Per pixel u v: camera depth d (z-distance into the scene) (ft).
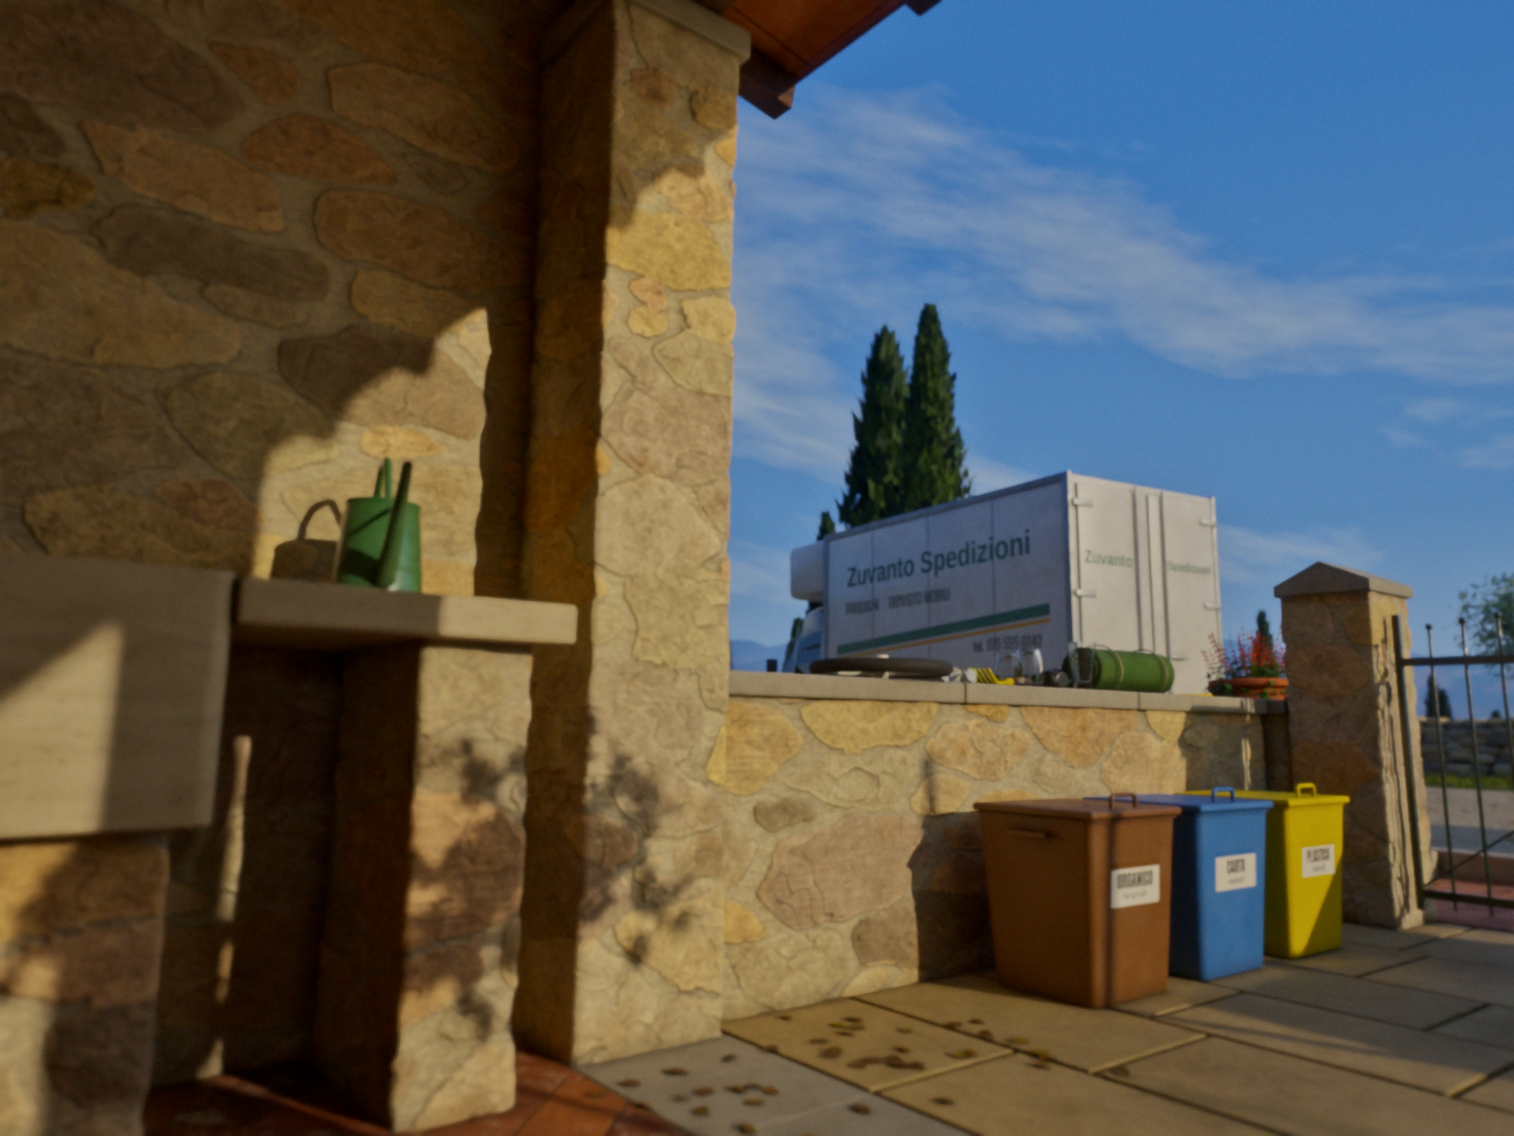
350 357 7.136
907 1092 6.005
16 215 6.071
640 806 6.852
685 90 7.811
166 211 6.548
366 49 7.472
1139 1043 7.023
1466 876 15.198
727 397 7.691
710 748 7.260
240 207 6.810
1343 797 10.416
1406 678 12.133
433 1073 5.479
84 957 4.589
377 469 6.676
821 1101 5.832
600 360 7.088
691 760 7.159
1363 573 12.307
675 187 7.624
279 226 6.955
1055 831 8.133
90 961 4.601
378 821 5.908
